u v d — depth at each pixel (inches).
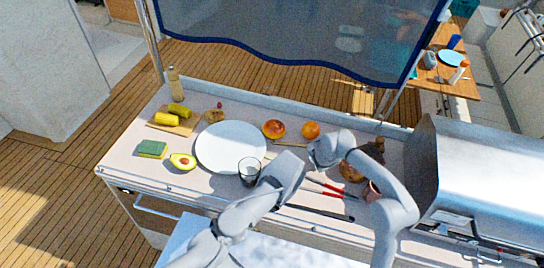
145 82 105.76
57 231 69.24
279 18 39.48
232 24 44.53
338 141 27.19
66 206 73.35
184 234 36.62
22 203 72.76
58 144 84.98
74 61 83.65
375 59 40.72
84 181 78.24
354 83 117.69
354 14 38.46
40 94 75.92
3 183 75.66
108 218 72.42
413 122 105.86
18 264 63.95
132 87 103.42
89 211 73.10
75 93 86.82
